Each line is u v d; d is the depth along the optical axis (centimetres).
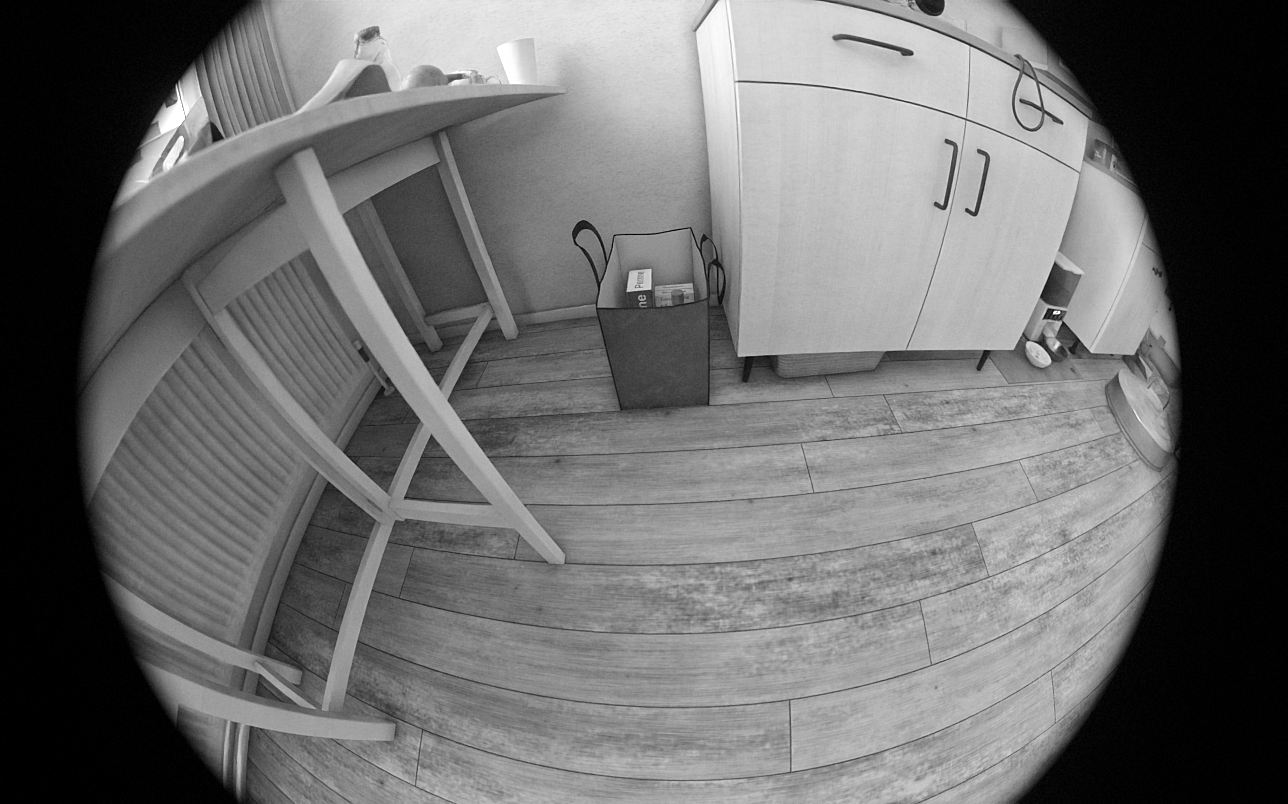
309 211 17.3
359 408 106.7
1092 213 44.0
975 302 58.7
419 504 54.2
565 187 90.7
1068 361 71.6
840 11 26.1
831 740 35.9
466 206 87.4
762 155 47.0
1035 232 41.2
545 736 43.7
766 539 63.1
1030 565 41.4
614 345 75.9
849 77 34.2
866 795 26.8
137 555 20.1
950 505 57.2
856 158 44.1
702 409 87.4
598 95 70.9
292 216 17.4
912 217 49.2
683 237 95.4
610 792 36.2
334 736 29.6
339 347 87.1
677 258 100.7
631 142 80.5
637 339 74.3
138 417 25.4
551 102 72.2
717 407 87.1
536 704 47.9
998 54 18.9
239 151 8.4
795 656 47.5
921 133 37.3
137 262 5.9
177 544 31.4
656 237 96.1
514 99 50.5
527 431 91.3
